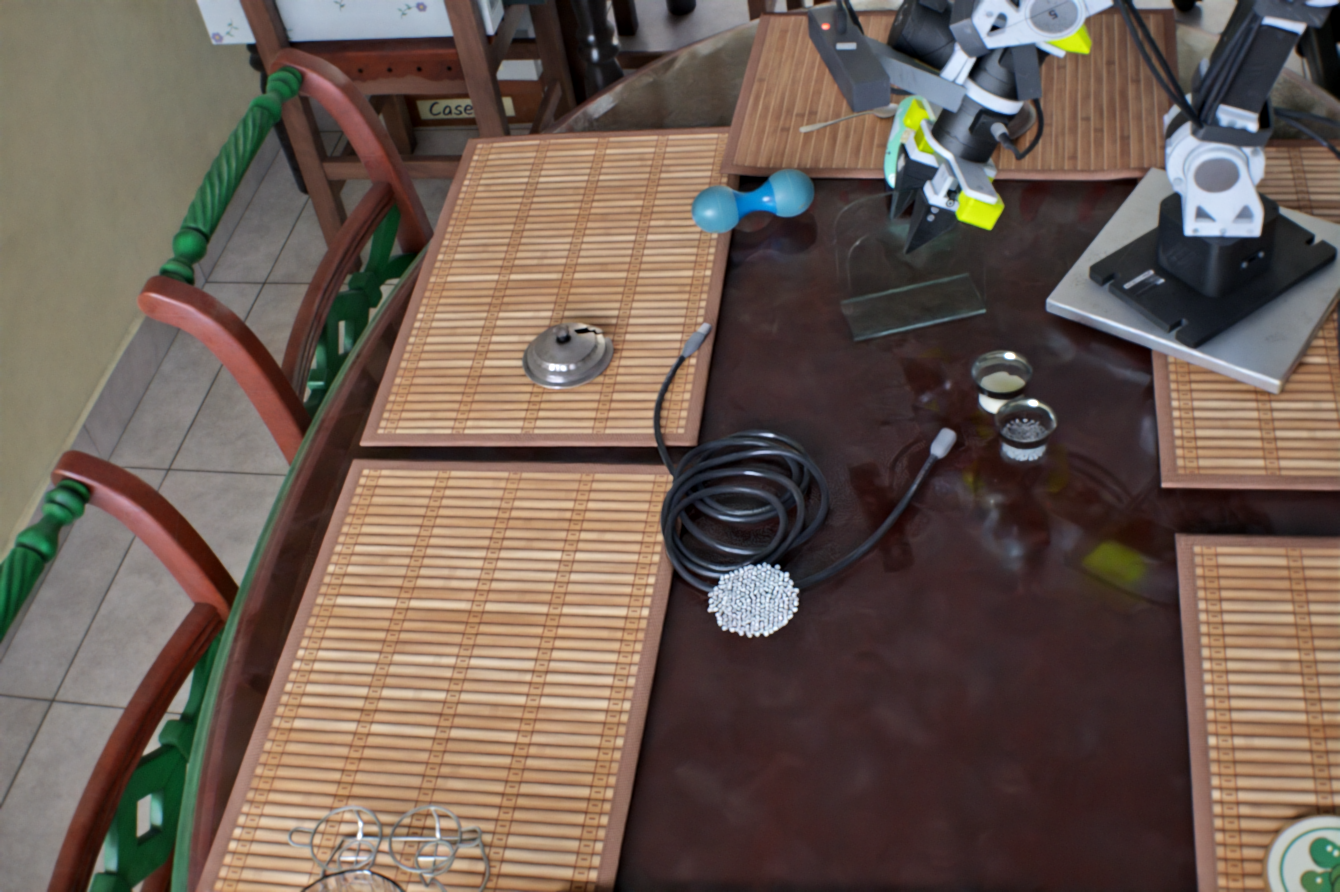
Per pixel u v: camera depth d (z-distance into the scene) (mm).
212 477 2556
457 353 1512
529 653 1259
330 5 2500
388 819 1173
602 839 1136
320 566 1353
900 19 1297
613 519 1342
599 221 1616
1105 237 1463
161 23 2725
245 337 1559
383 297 2801
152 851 1408
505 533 1349
